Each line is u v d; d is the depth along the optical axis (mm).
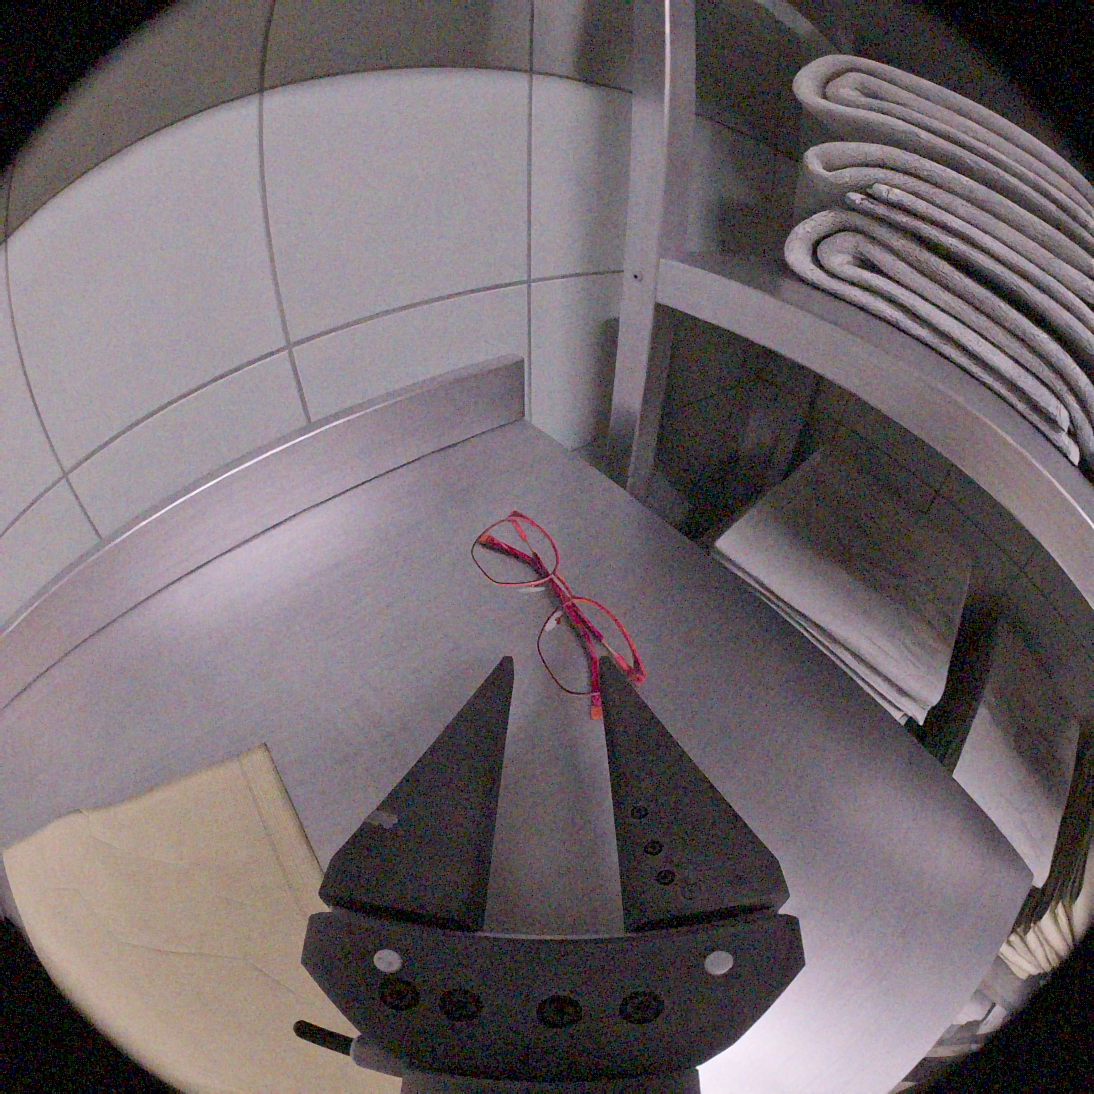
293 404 279
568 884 153
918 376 161
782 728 202
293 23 72
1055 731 238
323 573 272
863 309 243
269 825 157
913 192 150
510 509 315
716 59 230
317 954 52
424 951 57
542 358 399
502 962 57
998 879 93
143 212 116
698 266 249
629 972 53
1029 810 185
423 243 263
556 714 212
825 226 227
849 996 83
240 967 94
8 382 91
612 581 272
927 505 513
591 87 224
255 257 195
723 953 54
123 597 228
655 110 181
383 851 87
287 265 214
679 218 245
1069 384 115
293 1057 59
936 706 439
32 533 153
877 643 320
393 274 266
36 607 160
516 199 277
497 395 367
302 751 189
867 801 165
